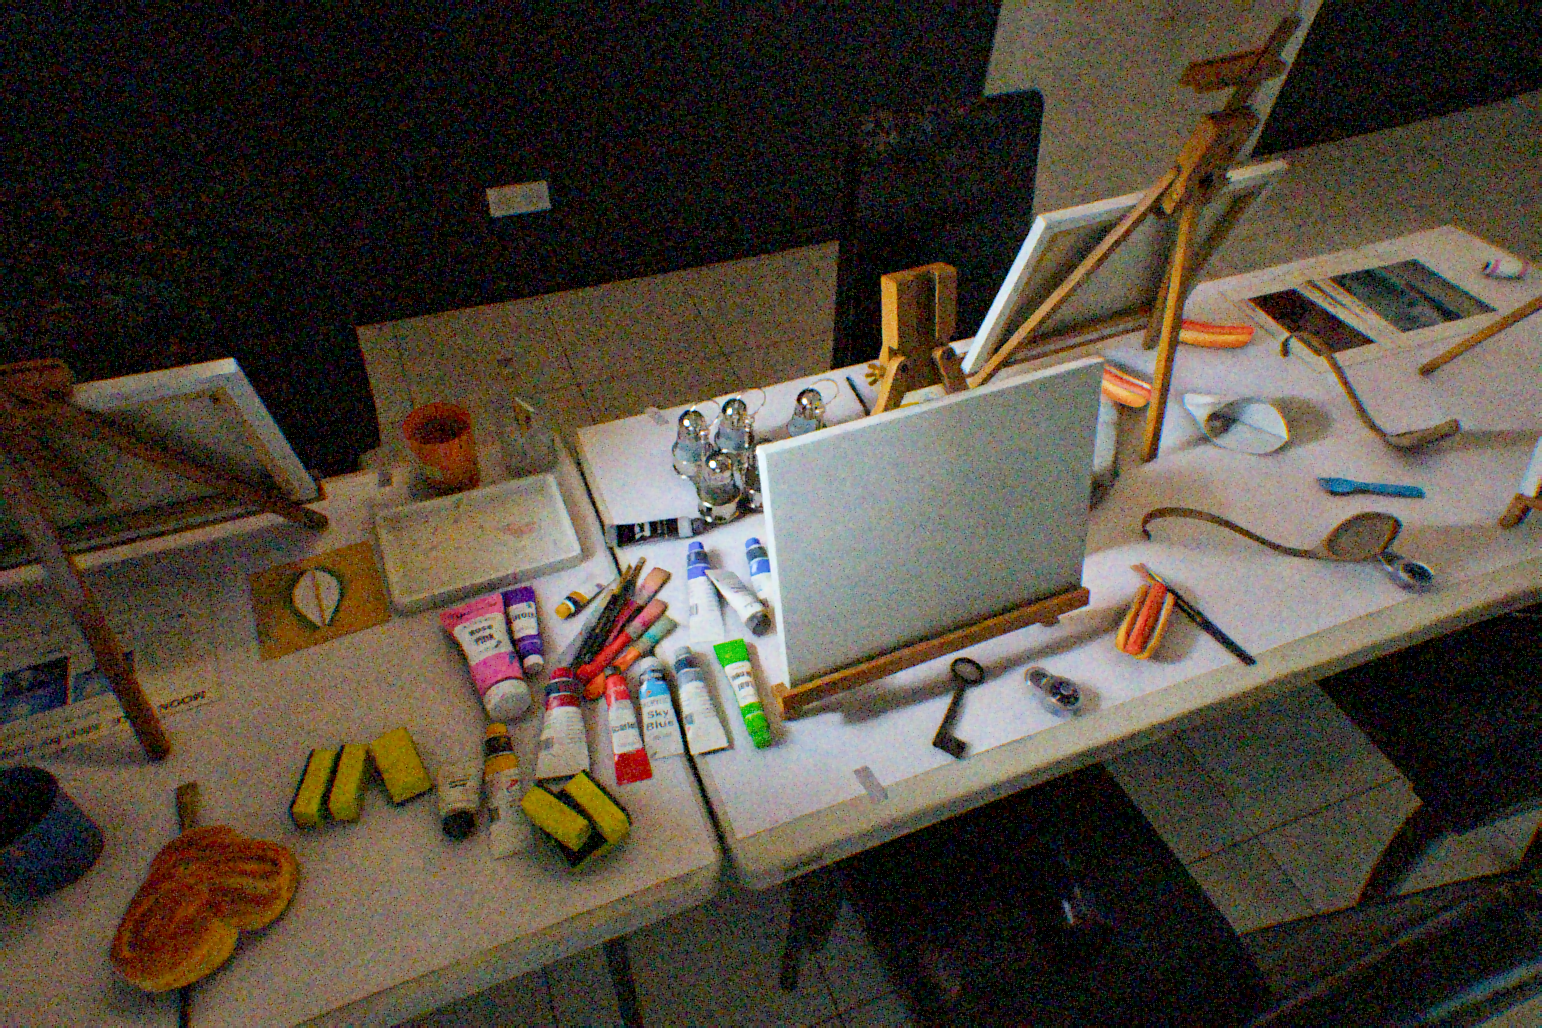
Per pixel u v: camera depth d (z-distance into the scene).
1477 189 3.575
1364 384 1.594
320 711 1.117
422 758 1.081
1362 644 1.233
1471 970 0.753
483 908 0.972
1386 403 1.561
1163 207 1.244
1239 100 1.132
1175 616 1.251
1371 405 1.557
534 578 1.259
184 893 0.918
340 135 2.442
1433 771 1.442
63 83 2.186
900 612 1.083
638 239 2.964
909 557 1.050
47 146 2.254
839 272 1.902
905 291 0.915
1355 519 1.314
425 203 2.643
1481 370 1.626
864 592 1.047
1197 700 1.166
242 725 1.102
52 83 2.181
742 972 1.640
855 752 1.098
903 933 1.222
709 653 1.184
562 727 1.085
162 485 1.152
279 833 1.018
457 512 1.331
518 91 2.525
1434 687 1.506
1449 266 1.842
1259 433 1.501
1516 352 1.661
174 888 0.922
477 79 2.467
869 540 1.016
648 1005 1.601
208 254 1.510
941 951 1.208
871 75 2.873
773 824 1.036
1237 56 1.128
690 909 1.708
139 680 1.137
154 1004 0.909
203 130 2.327
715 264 3.122
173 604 1.213
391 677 1.151
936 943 1.214
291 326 1.616
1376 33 3.534
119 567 1.251
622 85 2.615
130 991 0.916
